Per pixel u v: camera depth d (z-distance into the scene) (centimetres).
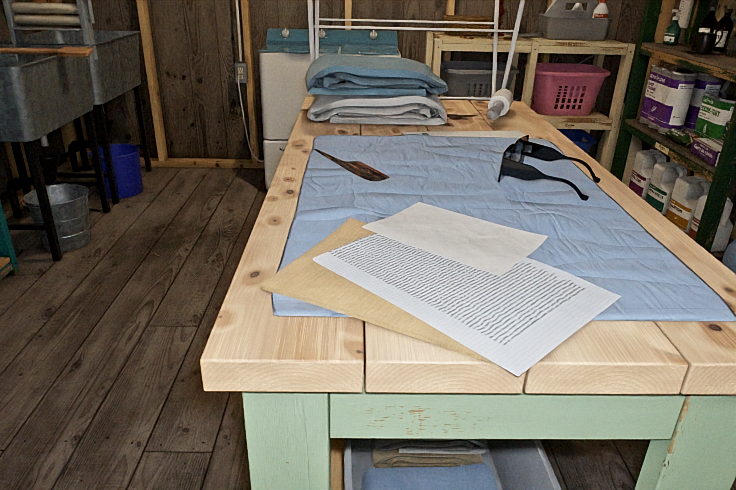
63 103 251.9
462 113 146.5
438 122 134.7
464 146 117.6
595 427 61.4
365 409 59.8
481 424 61.0
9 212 296.8
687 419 60.9
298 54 300.3
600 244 76.9
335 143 118.0
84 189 270.2
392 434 61.4
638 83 305.3
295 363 53.1
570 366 53.8
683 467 64.0
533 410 60.2
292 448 61.8
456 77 316.5
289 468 63.1
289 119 315.3
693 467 64.0
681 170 284.7
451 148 116.4
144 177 357.0
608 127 324.4
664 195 289.7
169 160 376.7
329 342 55.7
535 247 75.4
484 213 85.8
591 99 324.8
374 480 115.2
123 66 315.7
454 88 320.6
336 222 80.5
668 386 55.0
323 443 61.5
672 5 335.7
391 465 120.6
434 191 93.9
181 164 375.8
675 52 264.9
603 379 54.5
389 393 58.9
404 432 61.3
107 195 303.4
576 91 321.3
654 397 59.7
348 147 115.6
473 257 71.4
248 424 60.2
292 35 330.9
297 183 96.4
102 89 291.1
